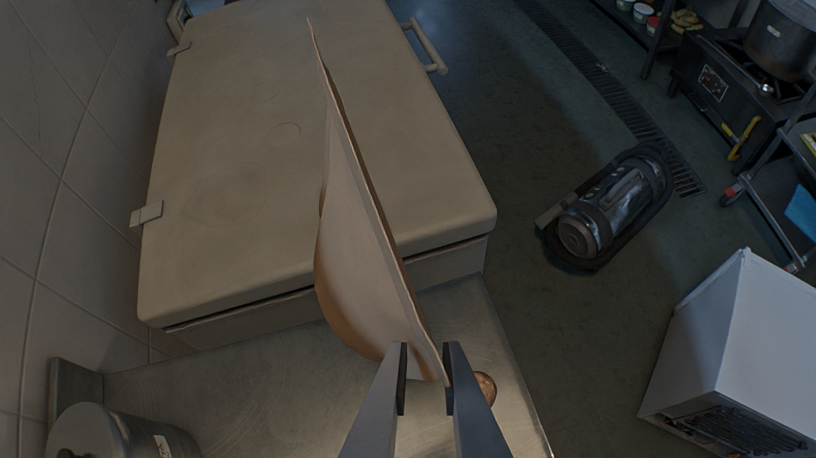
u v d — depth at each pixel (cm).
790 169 140.4
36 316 42.2
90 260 58.3
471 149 180.7
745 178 139.6
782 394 71.6
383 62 81.5
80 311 52.3
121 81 79.6
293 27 93.8
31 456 32.9
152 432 37.4
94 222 61.8
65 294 49.7
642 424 115.3
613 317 135.8
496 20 237.7
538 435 43.7
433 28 236.3
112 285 63.1
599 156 173.9
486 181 170.8
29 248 43.8
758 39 132.9
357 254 16.8
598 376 125.7
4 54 41.1
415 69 79.3
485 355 49.4
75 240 55.2
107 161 69.7
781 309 82.4
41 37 50.4
